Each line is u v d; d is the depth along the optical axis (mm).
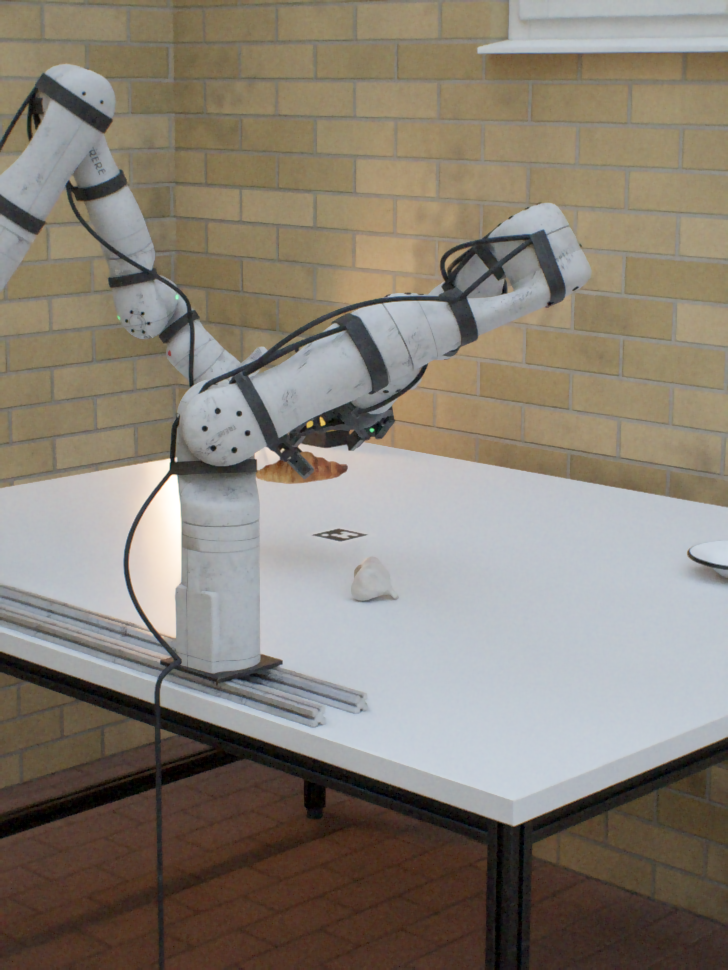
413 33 3748
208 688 2251
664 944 3457
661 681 2309
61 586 2727
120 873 3753
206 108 4187
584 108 3493
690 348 3408
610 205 3484
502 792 1945
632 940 3473
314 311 4047
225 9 4102
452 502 3285
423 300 2190
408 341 2204
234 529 2220
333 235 3977
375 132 3855
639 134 3418
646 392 3488
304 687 2236
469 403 3785
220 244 4219
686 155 3357
